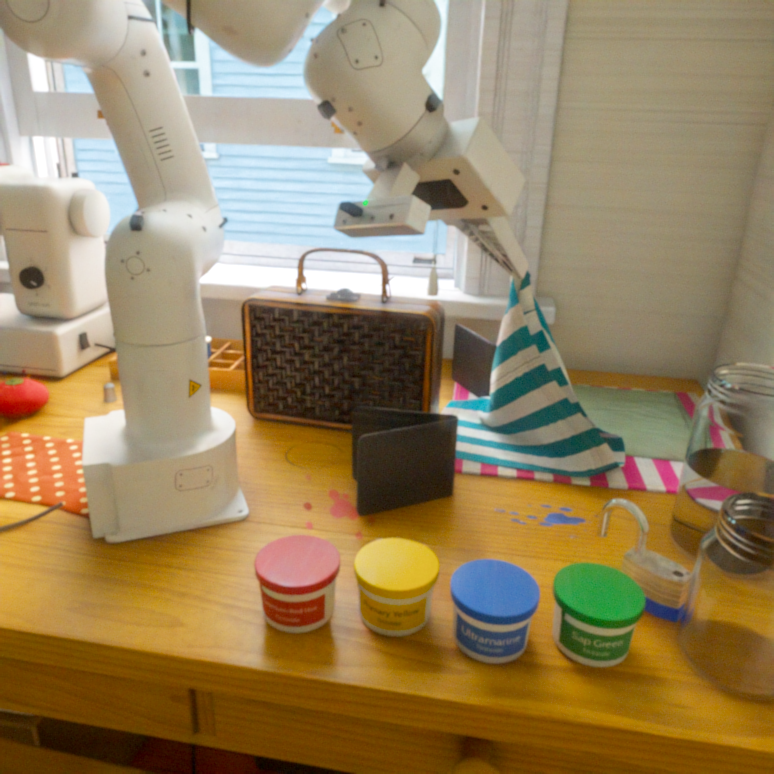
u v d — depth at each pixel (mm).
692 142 955
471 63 982
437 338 771
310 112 1075
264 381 836
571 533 640
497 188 575
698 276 1018
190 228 591
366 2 506
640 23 914
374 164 615
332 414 828
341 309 774
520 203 1008
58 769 712
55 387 939
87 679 564
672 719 442
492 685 465
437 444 665
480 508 677
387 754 534
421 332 762
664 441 815
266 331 809
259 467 743
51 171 1268
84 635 497
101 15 514
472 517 661
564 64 948
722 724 440
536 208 1003
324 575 495
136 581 556
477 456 768
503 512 671
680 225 997
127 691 561
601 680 472
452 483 693
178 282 568
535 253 1027
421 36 515
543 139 968
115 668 497
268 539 617
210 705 558
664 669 483
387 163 559
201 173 662
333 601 520
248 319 808
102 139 1151
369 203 560
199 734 573
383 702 463
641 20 913
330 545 530
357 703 467
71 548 595
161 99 631
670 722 440
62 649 500
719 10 893
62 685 572
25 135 1172
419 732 520
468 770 475
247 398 851
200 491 622
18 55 1124
